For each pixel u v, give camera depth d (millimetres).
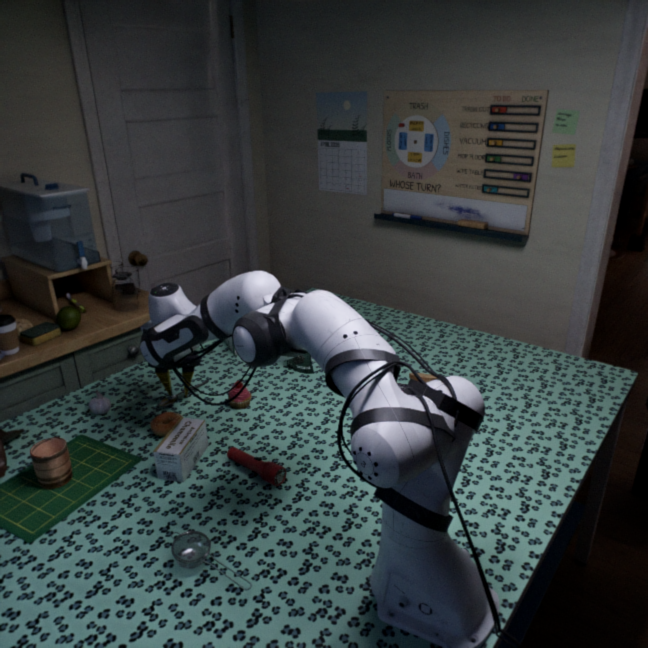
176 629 903
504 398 1550
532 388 1599
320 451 1337
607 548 2042
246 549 1057
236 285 1053
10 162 1882
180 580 992
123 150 2190
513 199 2023
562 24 1758
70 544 1074
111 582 990
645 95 6063
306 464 1291
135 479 1250
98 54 2023
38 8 1833
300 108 2538
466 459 1301
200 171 2505
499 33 1887
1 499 1190
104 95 2077
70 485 1230
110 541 1080
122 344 1818
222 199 2655
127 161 2215
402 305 2524
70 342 1629
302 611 931
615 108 1726
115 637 891
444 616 874
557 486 1210
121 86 2130
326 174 2560
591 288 1953
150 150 2294
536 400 1538
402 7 2076
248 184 2730
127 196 2253
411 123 2178
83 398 1579
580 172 1863
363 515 1136
